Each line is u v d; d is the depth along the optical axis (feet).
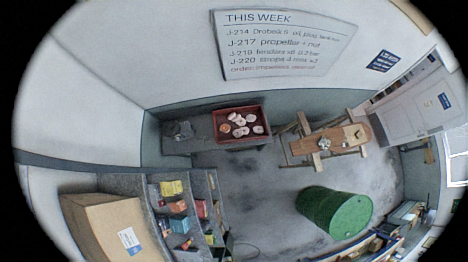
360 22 0.891
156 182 2.554
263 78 2.673
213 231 3.272
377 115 5.802
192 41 1.429
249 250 4.319
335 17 0.958
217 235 3.234
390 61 1.631
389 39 0.981
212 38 1.450
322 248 4.044
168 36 1.212
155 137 3.468
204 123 3.815
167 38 1.243
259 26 1.271
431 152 2.752
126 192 1.177
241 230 4.797
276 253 4.178
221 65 2.055
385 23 0.647
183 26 1.113
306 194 4.886
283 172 5.772
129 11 0.540
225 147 3.567
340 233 2.297
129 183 1.223
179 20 0.992
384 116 5.258
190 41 1.420
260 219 5.002
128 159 2.186
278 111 4.733
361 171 5.570
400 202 4.345
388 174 5.312
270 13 1.032
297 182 5.586
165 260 0.824
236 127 3.738
